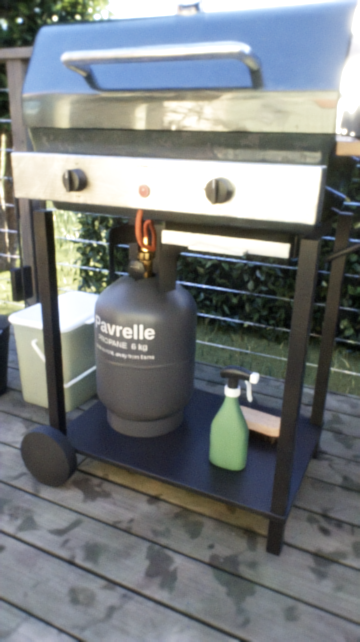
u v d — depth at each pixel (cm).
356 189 201.5
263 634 86.4
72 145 94.2
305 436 126.4
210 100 79.8
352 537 108.5
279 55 75.9
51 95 92.4
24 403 158.9
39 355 146.8
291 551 104.2
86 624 87.2
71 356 148.7
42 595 92.5
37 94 93.7
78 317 152.3
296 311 84.8
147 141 87.0
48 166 91.9
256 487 107.1
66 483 122.7
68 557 101.1
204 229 106.0
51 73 93.1
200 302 248.7
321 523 112.2
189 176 80.5
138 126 86.6
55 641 84.1
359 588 96.0
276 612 90.5
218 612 90.2
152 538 106.5
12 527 108.4
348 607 91.9
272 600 92.9
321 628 87.8
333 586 96.2
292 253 84.2
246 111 77.9
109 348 115.8
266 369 194.9
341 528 110.9
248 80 77.2
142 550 103.3
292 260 221.9
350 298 215.8
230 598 93.1
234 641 85.0
